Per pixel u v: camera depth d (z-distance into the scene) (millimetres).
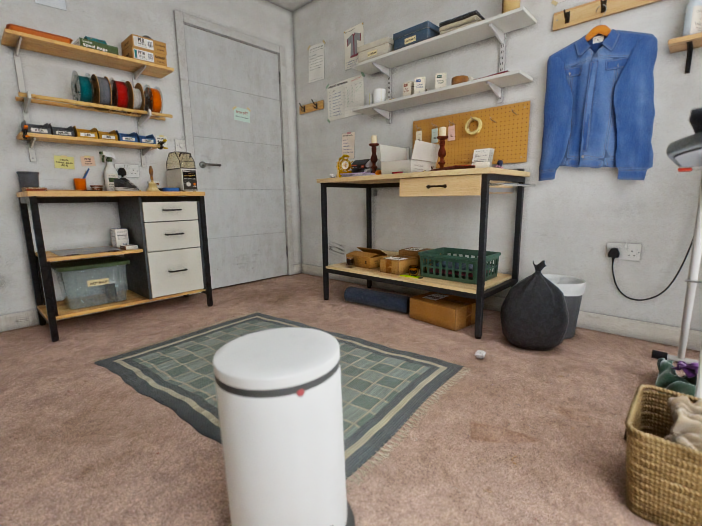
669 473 807
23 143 2164
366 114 2886
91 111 2383
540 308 1734
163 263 2387
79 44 2157
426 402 1359
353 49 2965
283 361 706
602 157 1904
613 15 1839
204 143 2937
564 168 2075
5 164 2119
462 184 1903
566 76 1945
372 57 2603
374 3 2776
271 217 3469
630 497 879
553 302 1741
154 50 2407
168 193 2343
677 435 844
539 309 1734
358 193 3139
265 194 3395
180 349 1872
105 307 2195
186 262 2494
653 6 1736
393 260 2364
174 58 2707
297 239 3720
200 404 1364
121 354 1820
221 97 2996
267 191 3407
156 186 2359
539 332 1745
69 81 2286
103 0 2365
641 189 1857
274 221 3498
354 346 1880
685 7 1665
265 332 862
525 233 2263
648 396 1032
